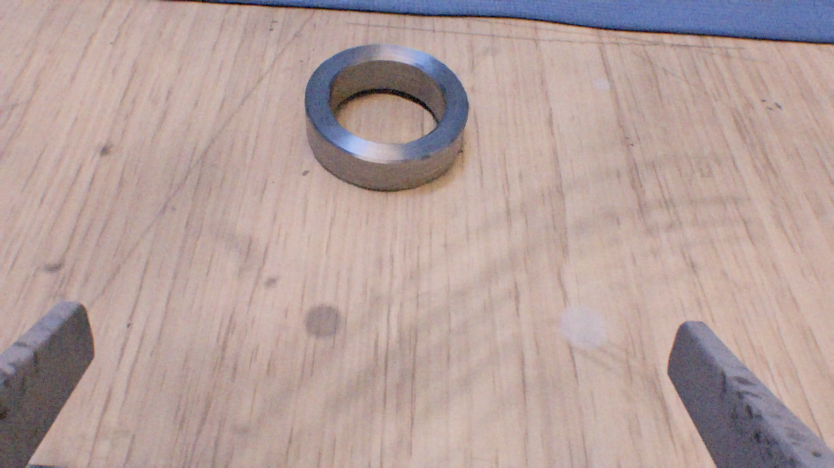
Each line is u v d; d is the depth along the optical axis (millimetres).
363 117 225
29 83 221
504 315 180
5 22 239
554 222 203
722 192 218
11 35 235
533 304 184
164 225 189
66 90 220
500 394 166
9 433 77
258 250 187
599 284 190
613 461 158
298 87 232
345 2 263
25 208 188
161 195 196
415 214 200
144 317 170
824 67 268
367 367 167
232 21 252
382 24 259
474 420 161
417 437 157
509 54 255
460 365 170
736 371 86
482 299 183
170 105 220
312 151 213
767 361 179
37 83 221
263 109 223
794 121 245
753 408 79
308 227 193
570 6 275
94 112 215
